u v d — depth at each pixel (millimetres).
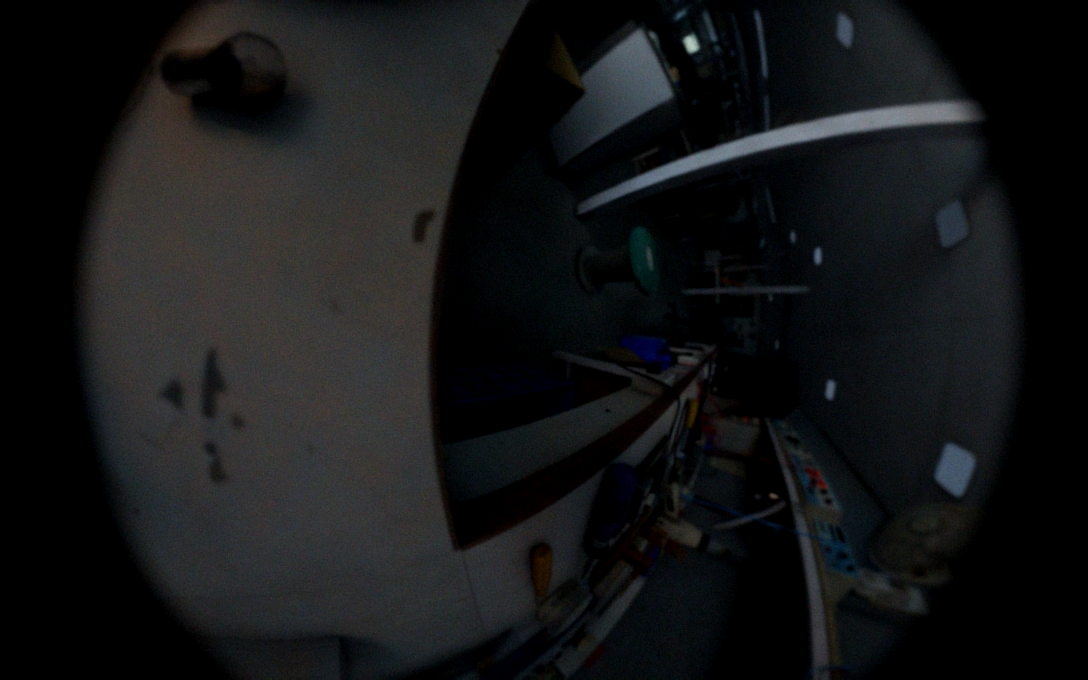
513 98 393
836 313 1035
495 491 118
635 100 568
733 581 292
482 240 871
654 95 507
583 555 163
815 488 322
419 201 58
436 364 67
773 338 3617
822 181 892
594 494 154
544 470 149
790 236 2178
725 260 5266
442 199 63
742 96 2136
